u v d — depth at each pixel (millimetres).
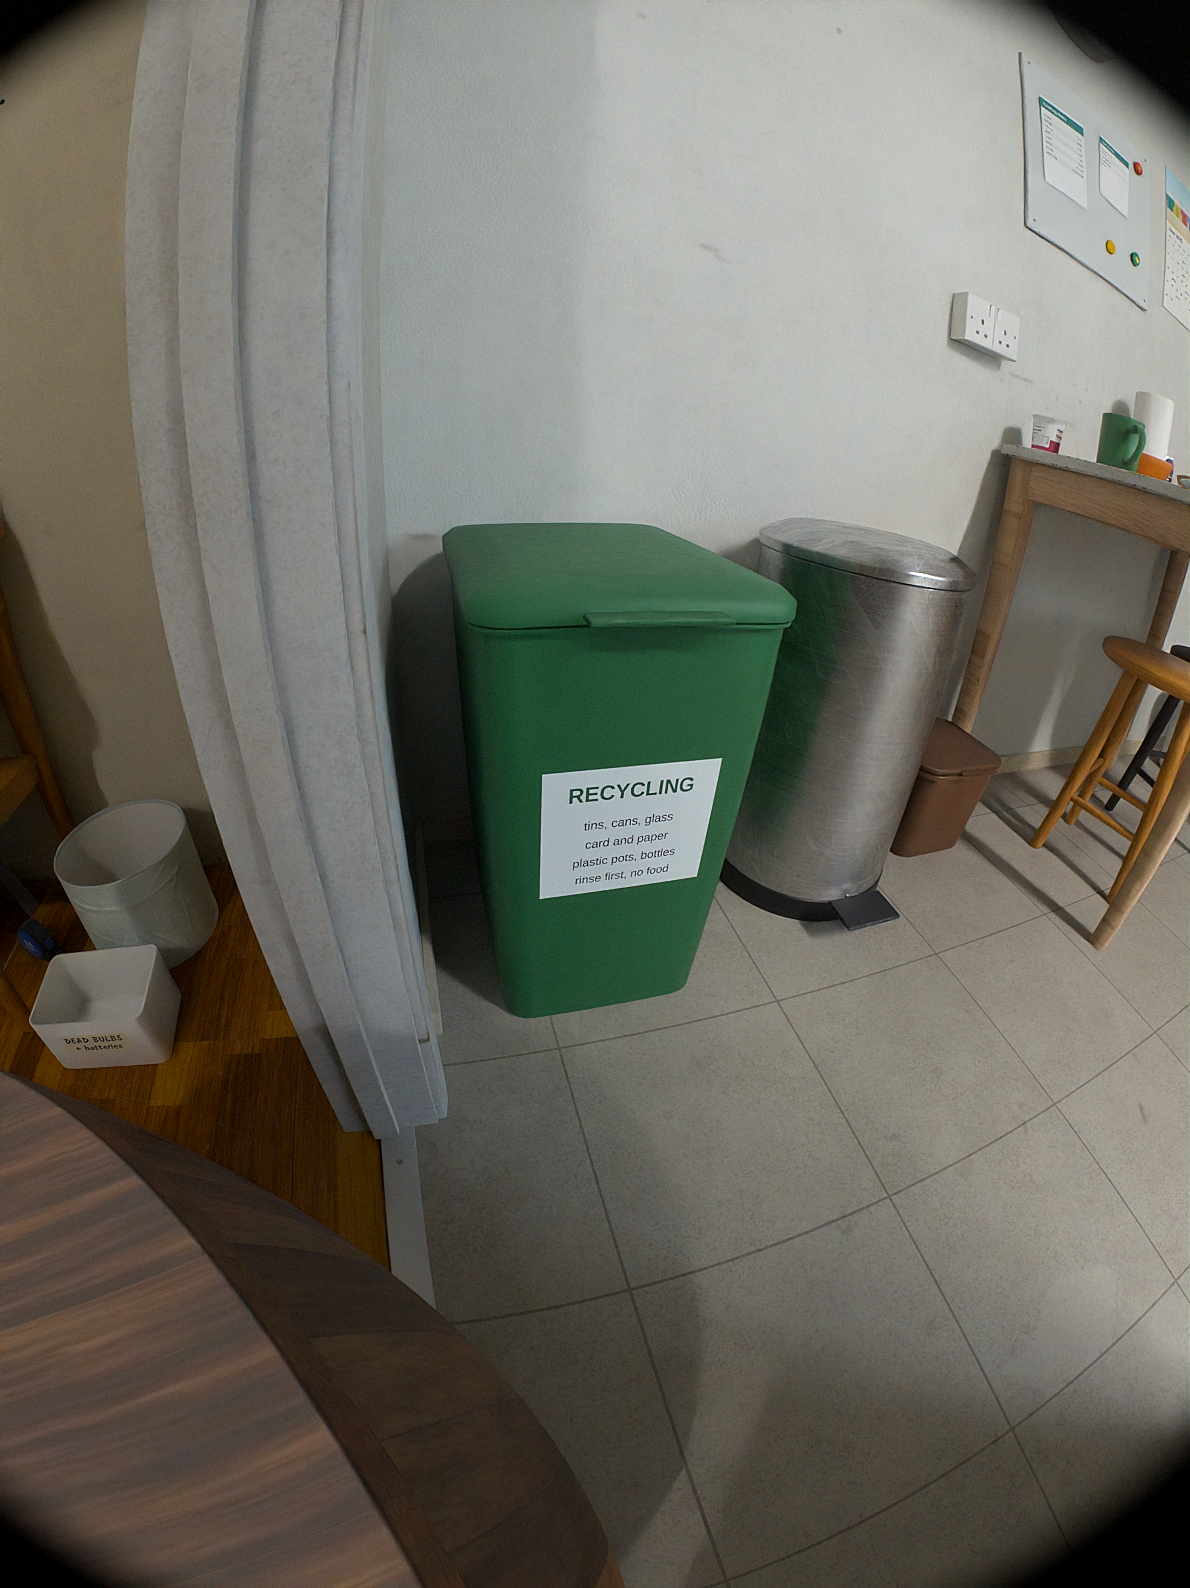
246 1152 555
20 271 427
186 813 913
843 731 737
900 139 539
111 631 733
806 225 624
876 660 678
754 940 867
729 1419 349
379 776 385
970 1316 391
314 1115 607
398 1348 159
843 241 642
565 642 475
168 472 254
